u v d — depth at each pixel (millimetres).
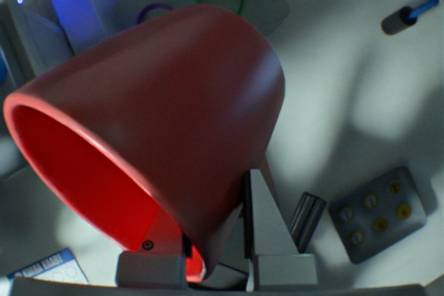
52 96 111
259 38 163
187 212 113
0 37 322
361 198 507
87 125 105
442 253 512
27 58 355
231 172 133
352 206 508
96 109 109
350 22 495
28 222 364
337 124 504
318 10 495
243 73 147
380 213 508
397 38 495
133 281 104
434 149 504
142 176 106
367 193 507
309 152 506
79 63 127
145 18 499
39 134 168
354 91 501
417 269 514
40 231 365
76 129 105
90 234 364
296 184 509
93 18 500
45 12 1239
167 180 110
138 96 117
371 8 493
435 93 499
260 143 153
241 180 140
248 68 150
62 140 181
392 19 456
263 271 106
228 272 337
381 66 498
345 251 492
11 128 151
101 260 365
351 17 495
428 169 505
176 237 118
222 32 152
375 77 499
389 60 497
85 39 501
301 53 499
